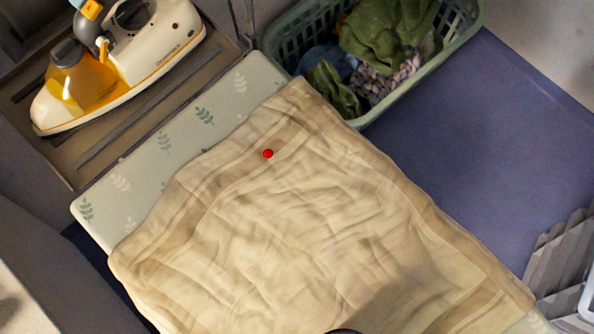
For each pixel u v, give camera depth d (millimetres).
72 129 877
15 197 1390
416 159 1765
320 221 827
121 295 1661
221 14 1468
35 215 1506
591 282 1176
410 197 833
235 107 884
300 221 828
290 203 835
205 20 939
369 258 808
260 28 1658
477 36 1880
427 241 816
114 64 846
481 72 1847
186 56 909
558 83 1757
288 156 857
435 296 791
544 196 1724
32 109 840
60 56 790
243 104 885
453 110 1811
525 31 1710
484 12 1635
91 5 759
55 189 1486
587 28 1537
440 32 1892
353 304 793
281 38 1689
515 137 1780
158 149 866
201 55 920
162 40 854
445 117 1804
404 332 779
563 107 1804
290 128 868
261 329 783
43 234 1382
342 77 1746
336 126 868
